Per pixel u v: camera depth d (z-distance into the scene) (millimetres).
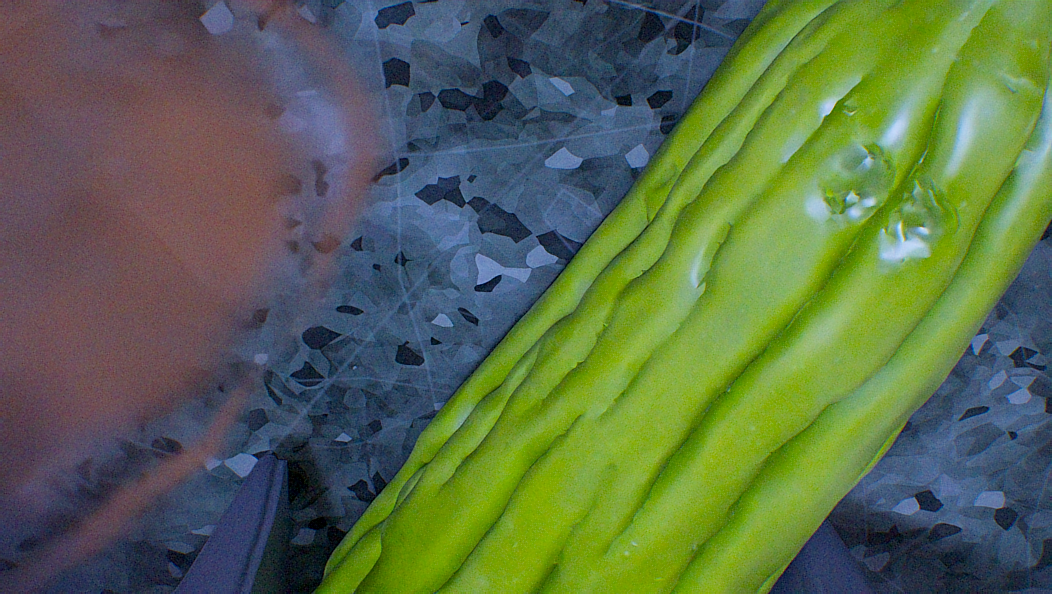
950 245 172
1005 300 217
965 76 168
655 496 188
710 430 183
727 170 178
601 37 199
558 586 195
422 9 197
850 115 171
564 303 197
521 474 195
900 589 246
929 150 170
